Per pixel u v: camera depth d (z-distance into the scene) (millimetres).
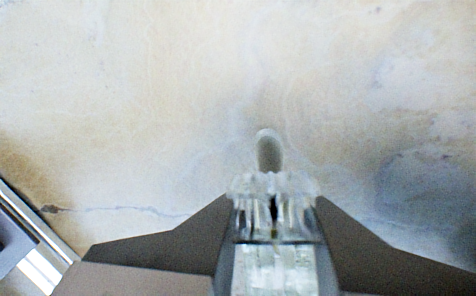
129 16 236
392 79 212
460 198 223
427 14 198
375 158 228
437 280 67
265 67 226
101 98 258
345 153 231
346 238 86
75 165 280
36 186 294
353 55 213
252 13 218
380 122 221
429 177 224
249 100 235
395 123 219
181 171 261
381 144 224
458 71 203
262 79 229
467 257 233
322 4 208
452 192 223
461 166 218
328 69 218
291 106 230
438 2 195
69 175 284
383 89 215
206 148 251
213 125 245
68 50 252
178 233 93
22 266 283
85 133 269
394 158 225
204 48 231
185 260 80
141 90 249
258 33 221
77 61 253
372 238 85
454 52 201
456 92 206
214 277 74
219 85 236
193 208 268
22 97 272
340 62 216
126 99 254
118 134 263
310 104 227
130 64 245
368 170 231
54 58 257
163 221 277
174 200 269
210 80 236
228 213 105
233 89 235
